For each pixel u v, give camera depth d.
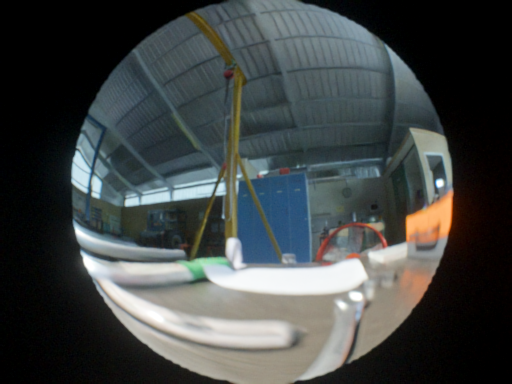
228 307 0.161
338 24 1.760
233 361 0.056
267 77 3.497
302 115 4.475
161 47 2.344
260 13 1.858
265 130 5.050
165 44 2.298
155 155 6.076
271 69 3.366
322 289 0.215
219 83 3.724
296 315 0.135
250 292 0.230
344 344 0.053
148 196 8.672
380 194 4.987
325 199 5.285
